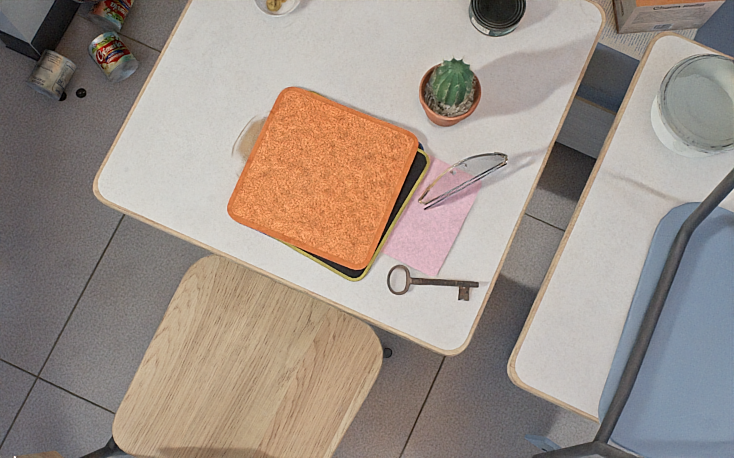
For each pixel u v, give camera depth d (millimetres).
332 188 1342
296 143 1355
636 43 1703
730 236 1333
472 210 1348
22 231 2087
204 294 1608
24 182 2109
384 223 1330
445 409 2021
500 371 2040
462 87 1238
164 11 2199
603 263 1335
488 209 1348
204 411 1568
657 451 1271
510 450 2006
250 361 1586
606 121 1834
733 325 1308
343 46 1396
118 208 1342
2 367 2025
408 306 1318
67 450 1991
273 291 1611
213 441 1558
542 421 2019
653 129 1377
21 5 1967
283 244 1333
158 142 1361
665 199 1356
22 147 2126
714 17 1716
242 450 1556
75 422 2004
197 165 1355
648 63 1398
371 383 1582
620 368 1293
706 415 1282
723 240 1332
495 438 2010
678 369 1294
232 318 1601
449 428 2013
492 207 1349
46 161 2120
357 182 1342
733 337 1304
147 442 1556
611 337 1313
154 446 1555
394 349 2046
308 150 1353
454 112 1313
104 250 2083
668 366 1294
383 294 1321
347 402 1575
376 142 1355
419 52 1396
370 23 1404
